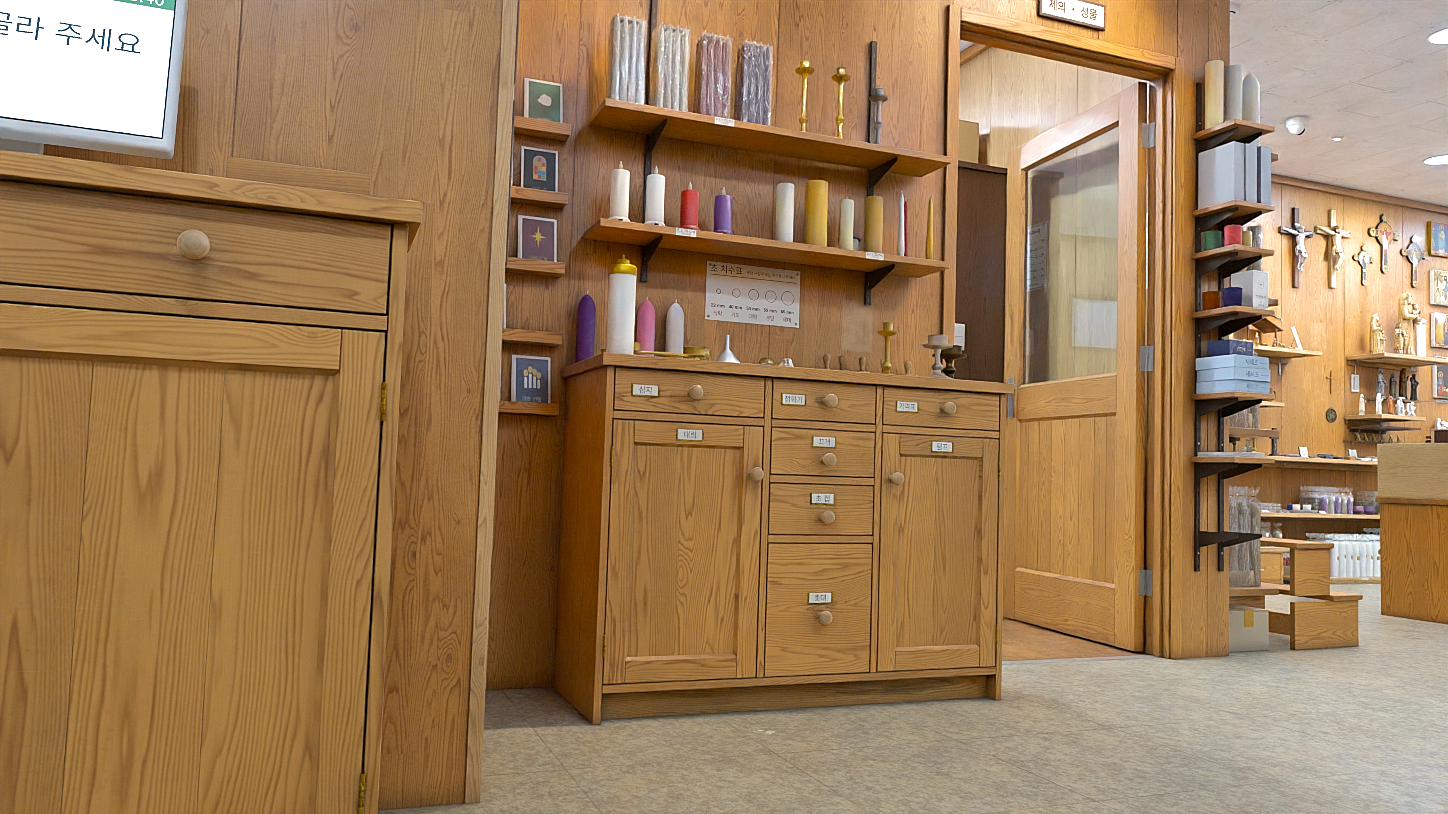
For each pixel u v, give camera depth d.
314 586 1.259
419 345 1.786
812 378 2.586
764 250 2.892
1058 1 3.467
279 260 1.253
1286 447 6.942
